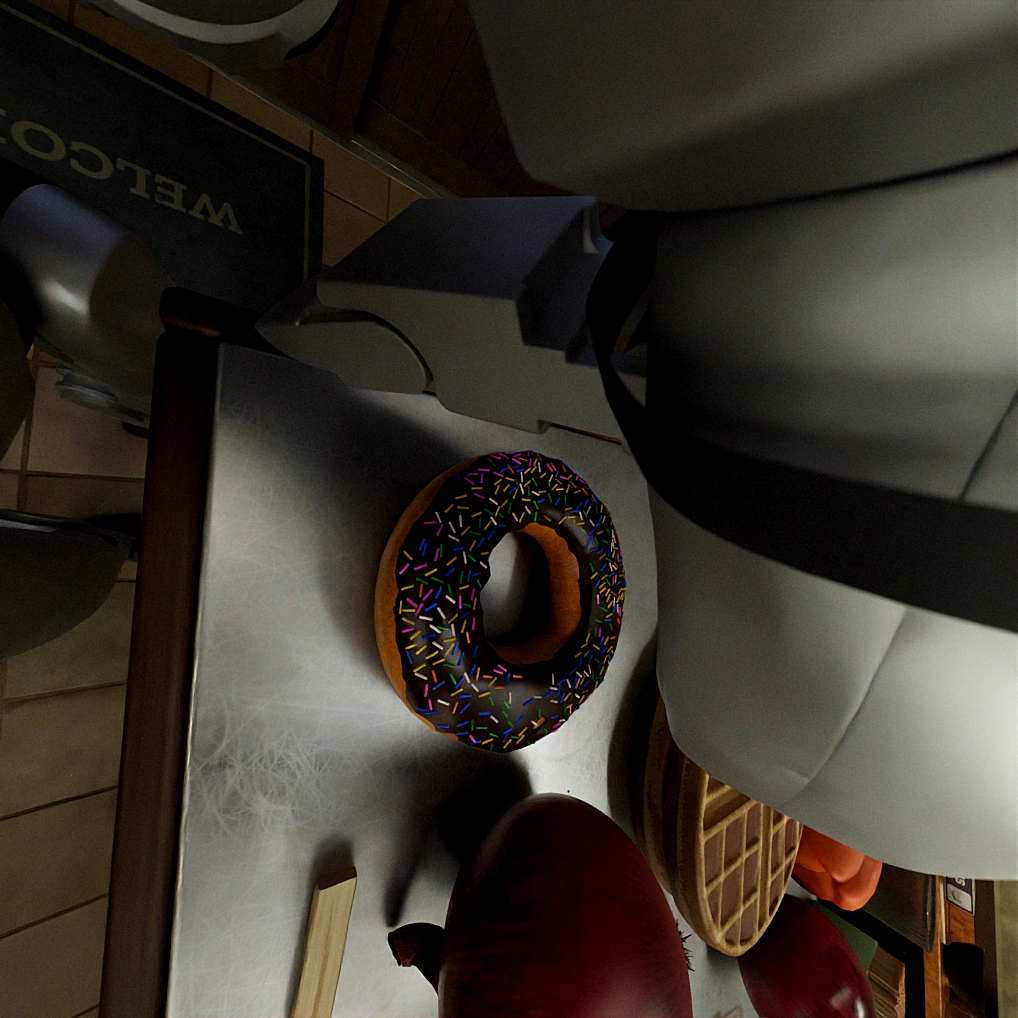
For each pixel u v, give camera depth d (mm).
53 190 221
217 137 812
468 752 139
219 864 94
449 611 99
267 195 866
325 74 838
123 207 720
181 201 773
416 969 125
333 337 63
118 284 246
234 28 72
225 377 97
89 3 95
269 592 102
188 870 91
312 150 933
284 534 105
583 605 141
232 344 99
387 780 121
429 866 129
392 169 1054
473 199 58
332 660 112
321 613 110
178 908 90
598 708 185
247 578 99
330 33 770
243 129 841
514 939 91
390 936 117
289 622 105
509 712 112
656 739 193
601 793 185
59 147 672
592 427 51
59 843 657
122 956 84
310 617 108
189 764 92
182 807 91
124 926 85
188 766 92
